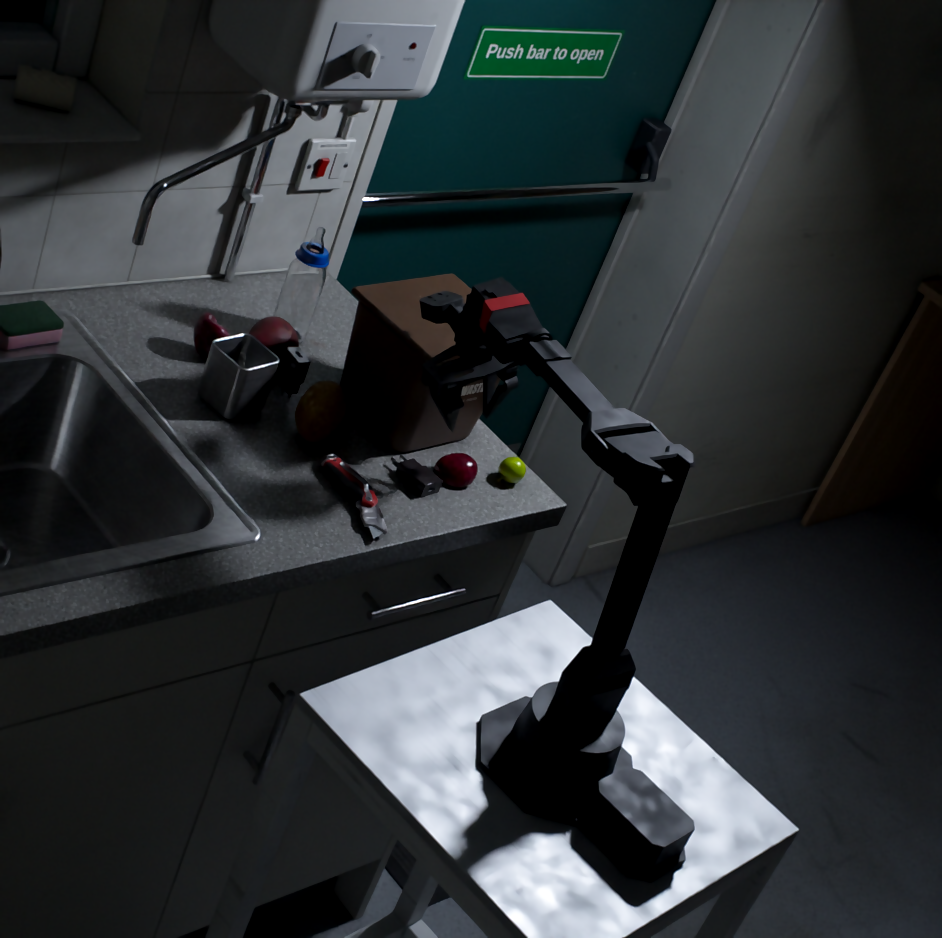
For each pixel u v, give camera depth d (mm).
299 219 2684
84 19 2385
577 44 3160
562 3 3070
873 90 3503
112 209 2437
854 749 3810
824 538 4496
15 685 1993
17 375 2309
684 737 2341
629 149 3456
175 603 2035
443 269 3321
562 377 2101
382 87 2326
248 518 2183
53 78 2310
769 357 3919
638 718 2341
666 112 3457
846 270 3894
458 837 2046
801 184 3551
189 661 2179
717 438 4003
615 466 2009
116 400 2304
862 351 4193
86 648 2033
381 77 2313
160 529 2260
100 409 2332
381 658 2467
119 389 2315
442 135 3087
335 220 2736
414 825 2050
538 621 2438
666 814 2120
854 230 3805
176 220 2525
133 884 2424
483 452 2503
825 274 3845
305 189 2637
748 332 3790
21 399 2337
